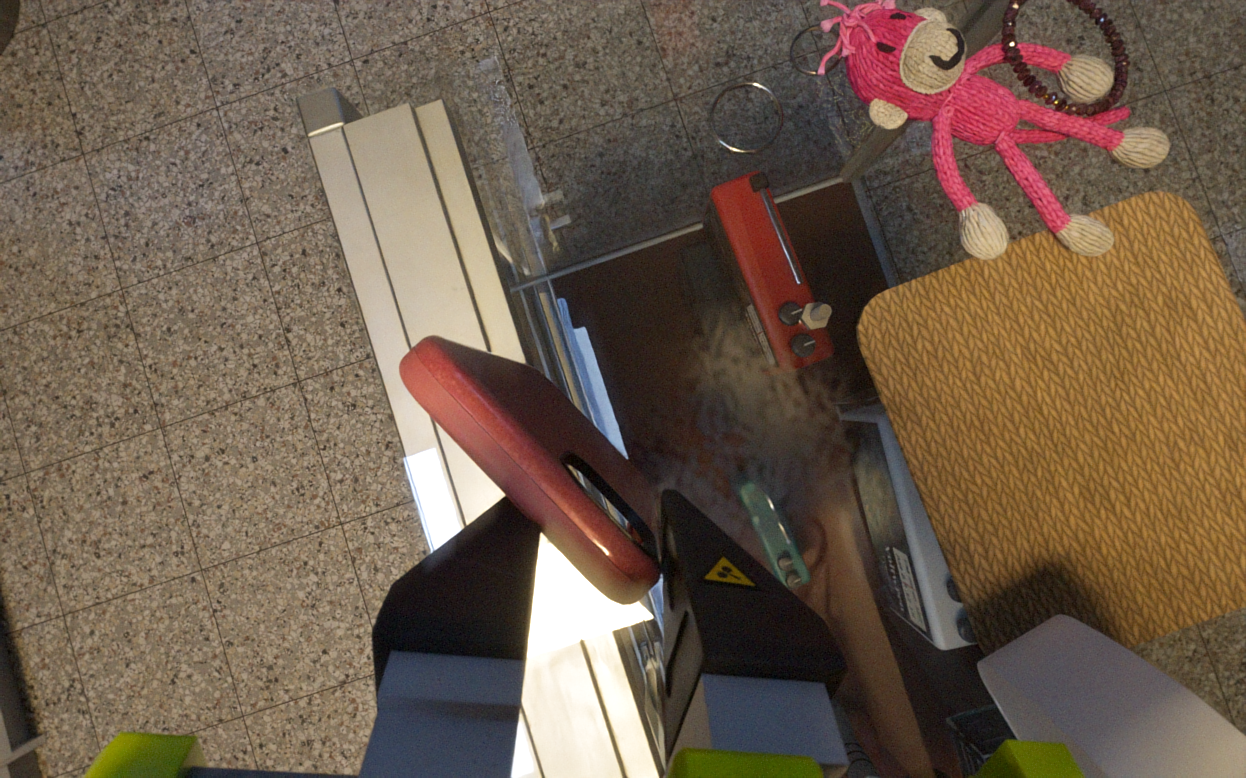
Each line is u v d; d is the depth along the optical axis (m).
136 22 1.333
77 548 1.287
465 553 0.128
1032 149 1.237
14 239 1.324
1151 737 0.194
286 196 1.301
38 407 1.305
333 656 1.254
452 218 0.323
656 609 0.778
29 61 1.340
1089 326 0.289
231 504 1.277
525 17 1.295
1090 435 0.287
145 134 1.321
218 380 1.290
